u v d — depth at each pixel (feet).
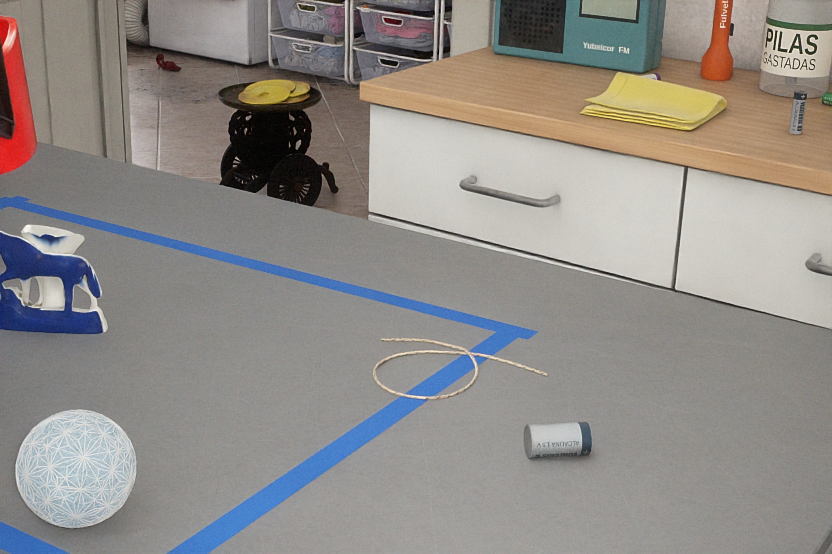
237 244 4.769
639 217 5.036
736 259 4.852
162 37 19.238
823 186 4.540
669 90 5.272
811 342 4.088
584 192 5.146
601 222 5.140
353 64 17.330
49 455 2.865
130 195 5.266
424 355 3.919
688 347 4.027
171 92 17.042
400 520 3.062
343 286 4.415
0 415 3.491
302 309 4.222
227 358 3.862
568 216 5.220
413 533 3.012
